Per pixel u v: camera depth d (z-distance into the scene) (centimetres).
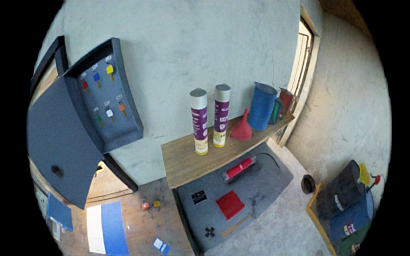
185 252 33.2
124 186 53.9
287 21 36.4
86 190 15.2
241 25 32.4
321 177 115.0
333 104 82.2
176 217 46.3
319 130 117.1
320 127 114.3
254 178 78.1
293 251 61.9
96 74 17.8
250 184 74.8
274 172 79.8
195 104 30.6
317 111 115.2
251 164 87.4
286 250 67.8
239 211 59.3
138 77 28.4
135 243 30.6
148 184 58.2
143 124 38.6
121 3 11.0
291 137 181.8
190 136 52.3
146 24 20.1
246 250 84.1
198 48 32.6
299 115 152.7
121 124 32.6
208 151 46.1
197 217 59.1
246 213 59.6
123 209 42.9
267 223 105.8
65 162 8.7
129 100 26.7
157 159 52.6
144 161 48.9
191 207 63.9
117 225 33.9
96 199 39.7
